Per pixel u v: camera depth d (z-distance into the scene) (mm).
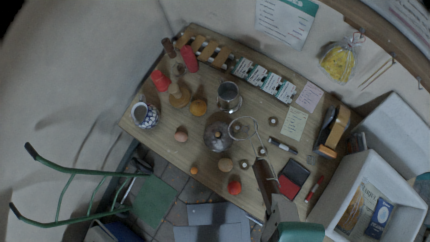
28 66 522
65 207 1158
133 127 1001
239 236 1058
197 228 1077
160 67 1034
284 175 915
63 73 724
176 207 1680
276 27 755
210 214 1641
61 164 982
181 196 1689
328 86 917
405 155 763
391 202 833
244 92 985
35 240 912
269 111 966
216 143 890
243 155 948
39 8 416
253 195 923
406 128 666
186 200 1683
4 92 457
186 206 1676
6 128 531
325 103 953
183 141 949
